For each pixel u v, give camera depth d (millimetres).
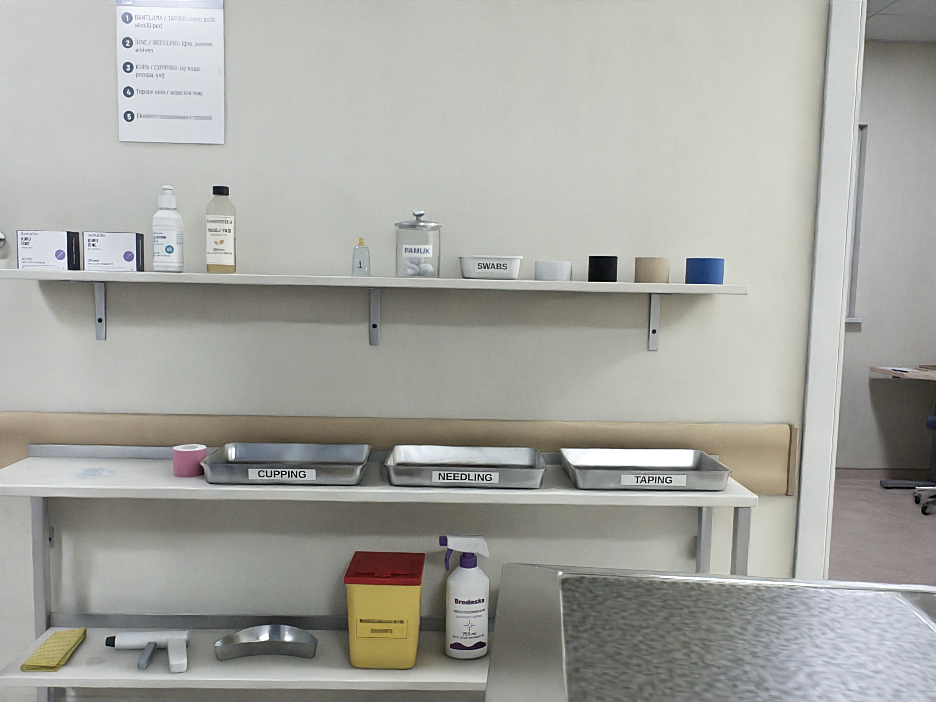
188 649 1562
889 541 3894
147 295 1618
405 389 1648
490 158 1606
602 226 1625
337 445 1606
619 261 1632
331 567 1682
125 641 1543
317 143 1596
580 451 1615
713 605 973
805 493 1676
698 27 1591
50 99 1576
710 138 1612
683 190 1621
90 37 1566
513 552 1687
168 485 1418
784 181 1624
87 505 1657
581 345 1648
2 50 1565
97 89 1576
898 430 5090
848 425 5079
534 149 1607
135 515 1661
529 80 1593
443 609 1696
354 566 1524
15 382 1629
